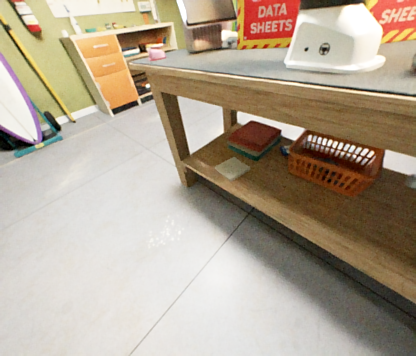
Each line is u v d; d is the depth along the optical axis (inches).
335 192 31.28
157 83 30.53
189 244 37.34
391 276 21.25
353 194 29.47
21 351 27.15
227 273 32.46
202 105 95.01
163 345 26.09
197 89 24.50
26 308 31.43
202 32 28.50
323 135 35.89
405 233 24.83
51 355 26.48
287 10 23.03
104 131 82.81
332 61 15.00
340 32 13.72
